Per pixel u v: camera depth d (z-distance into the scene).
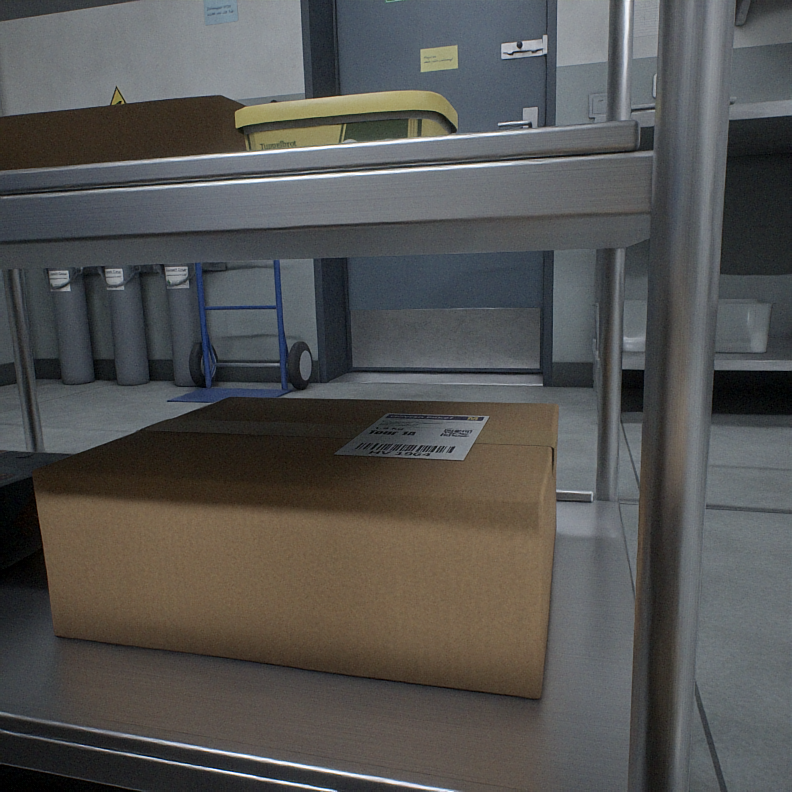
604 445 0.774
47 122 0.571
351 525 0.431
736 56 2.307
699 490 0.256
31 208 0.334
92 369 3.139
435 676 0.437
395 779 0.346
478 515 0.409
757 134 1.962
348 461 0.489
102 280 2.960
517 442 0.528
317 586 0.447
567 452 1.722
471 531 0.412
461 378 2.923
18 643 0.509
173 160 0.310
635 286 2.529
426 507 0.417
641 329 2.552
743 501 1.333
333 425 0.605
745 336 2.464
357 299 3.130
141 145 0.552
